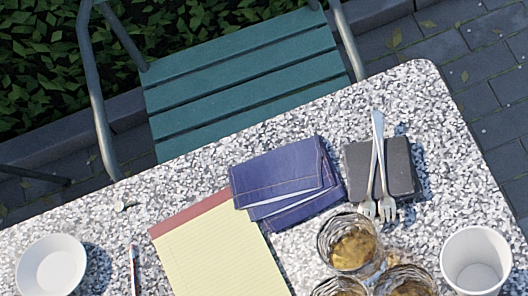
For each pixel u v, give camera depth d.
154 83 1.589
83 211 1.128
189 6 1.934
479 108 1.972
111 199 1.131
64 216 1.128
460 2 2.118
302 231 1.072
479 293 0.887
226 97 1.544
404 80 1.155
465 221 1.049
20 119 2.048
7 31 1.776
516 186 1.869
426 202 1.068
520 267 1.013
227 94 1.548
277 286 1.034
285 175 1.099
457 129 1.109
